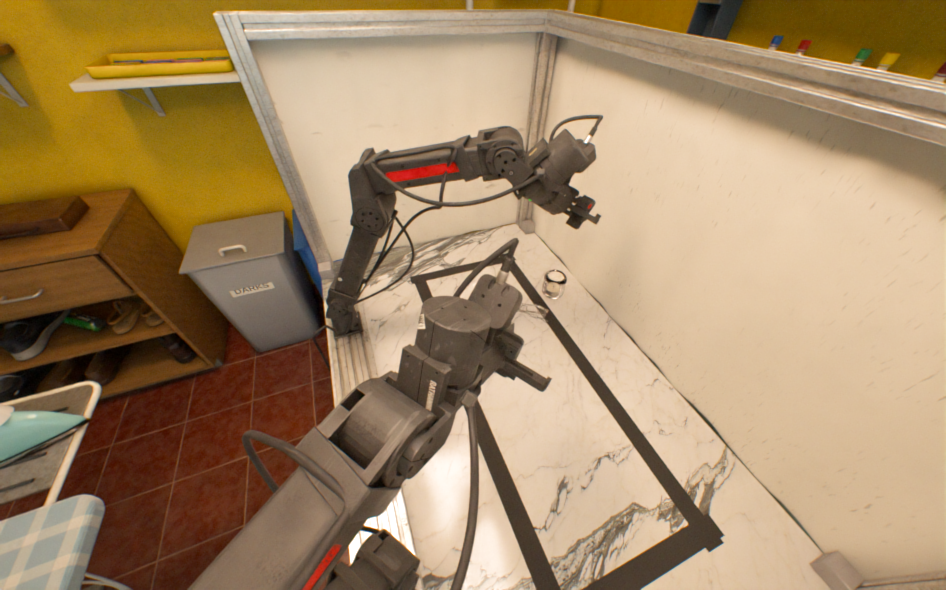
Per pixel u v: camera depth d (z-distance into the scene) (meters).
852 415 0.479
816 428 0.526
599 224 0.878
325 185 0.914
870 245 0.420
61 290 1.085
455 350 0.269
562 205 0.594
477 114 0.943
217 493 1.235
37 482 0.482
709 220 0.604
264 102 0.708
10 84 1.034
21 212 1.079
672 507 0.604
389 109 0.849
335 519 0.207
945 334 0.381
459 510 0.592
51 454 0.509
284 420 1.437
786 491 0.598
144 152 1.265
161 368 1.517
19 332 1.288
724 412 0.681
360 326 0.839
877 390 0.447
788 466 0.581
